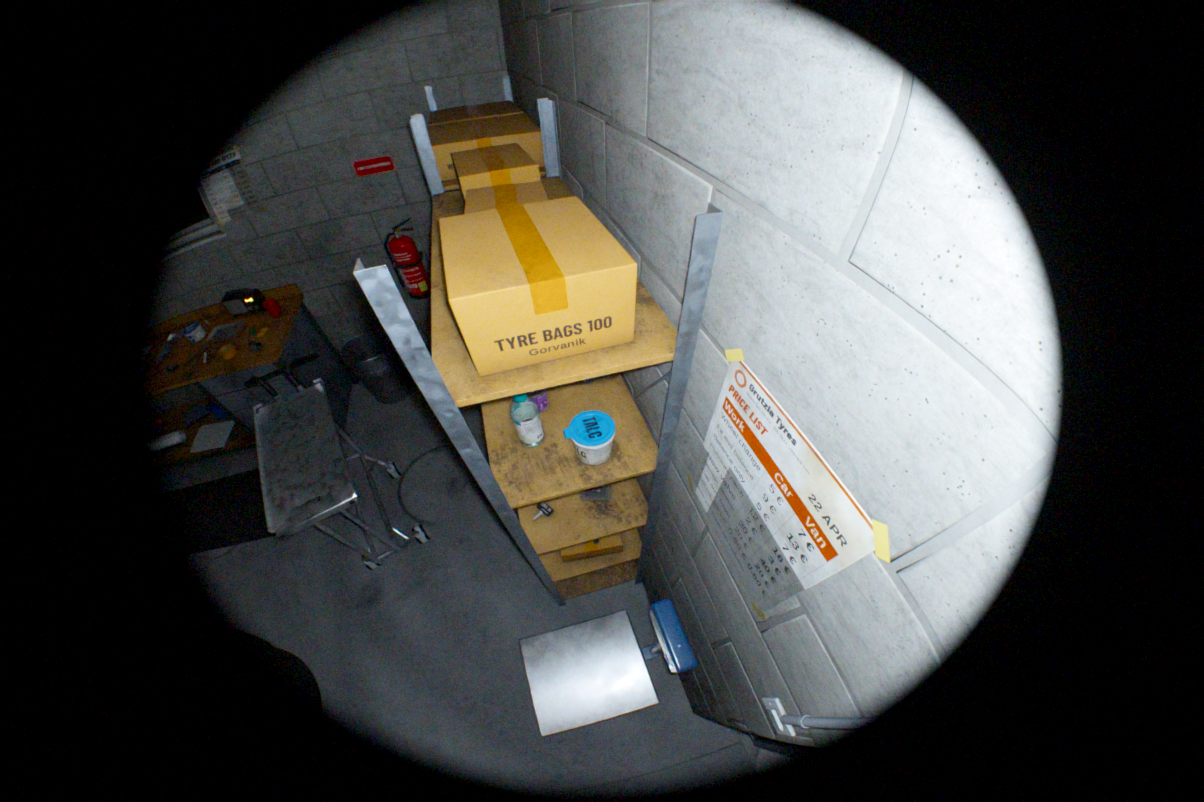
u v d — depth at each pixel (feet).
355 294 8.302
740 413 1.825
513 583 6.441
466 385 1.995
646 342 2.190
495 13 5.257
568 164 3.793
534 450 3.296
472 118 5.054
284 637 5.644
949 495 0.887
